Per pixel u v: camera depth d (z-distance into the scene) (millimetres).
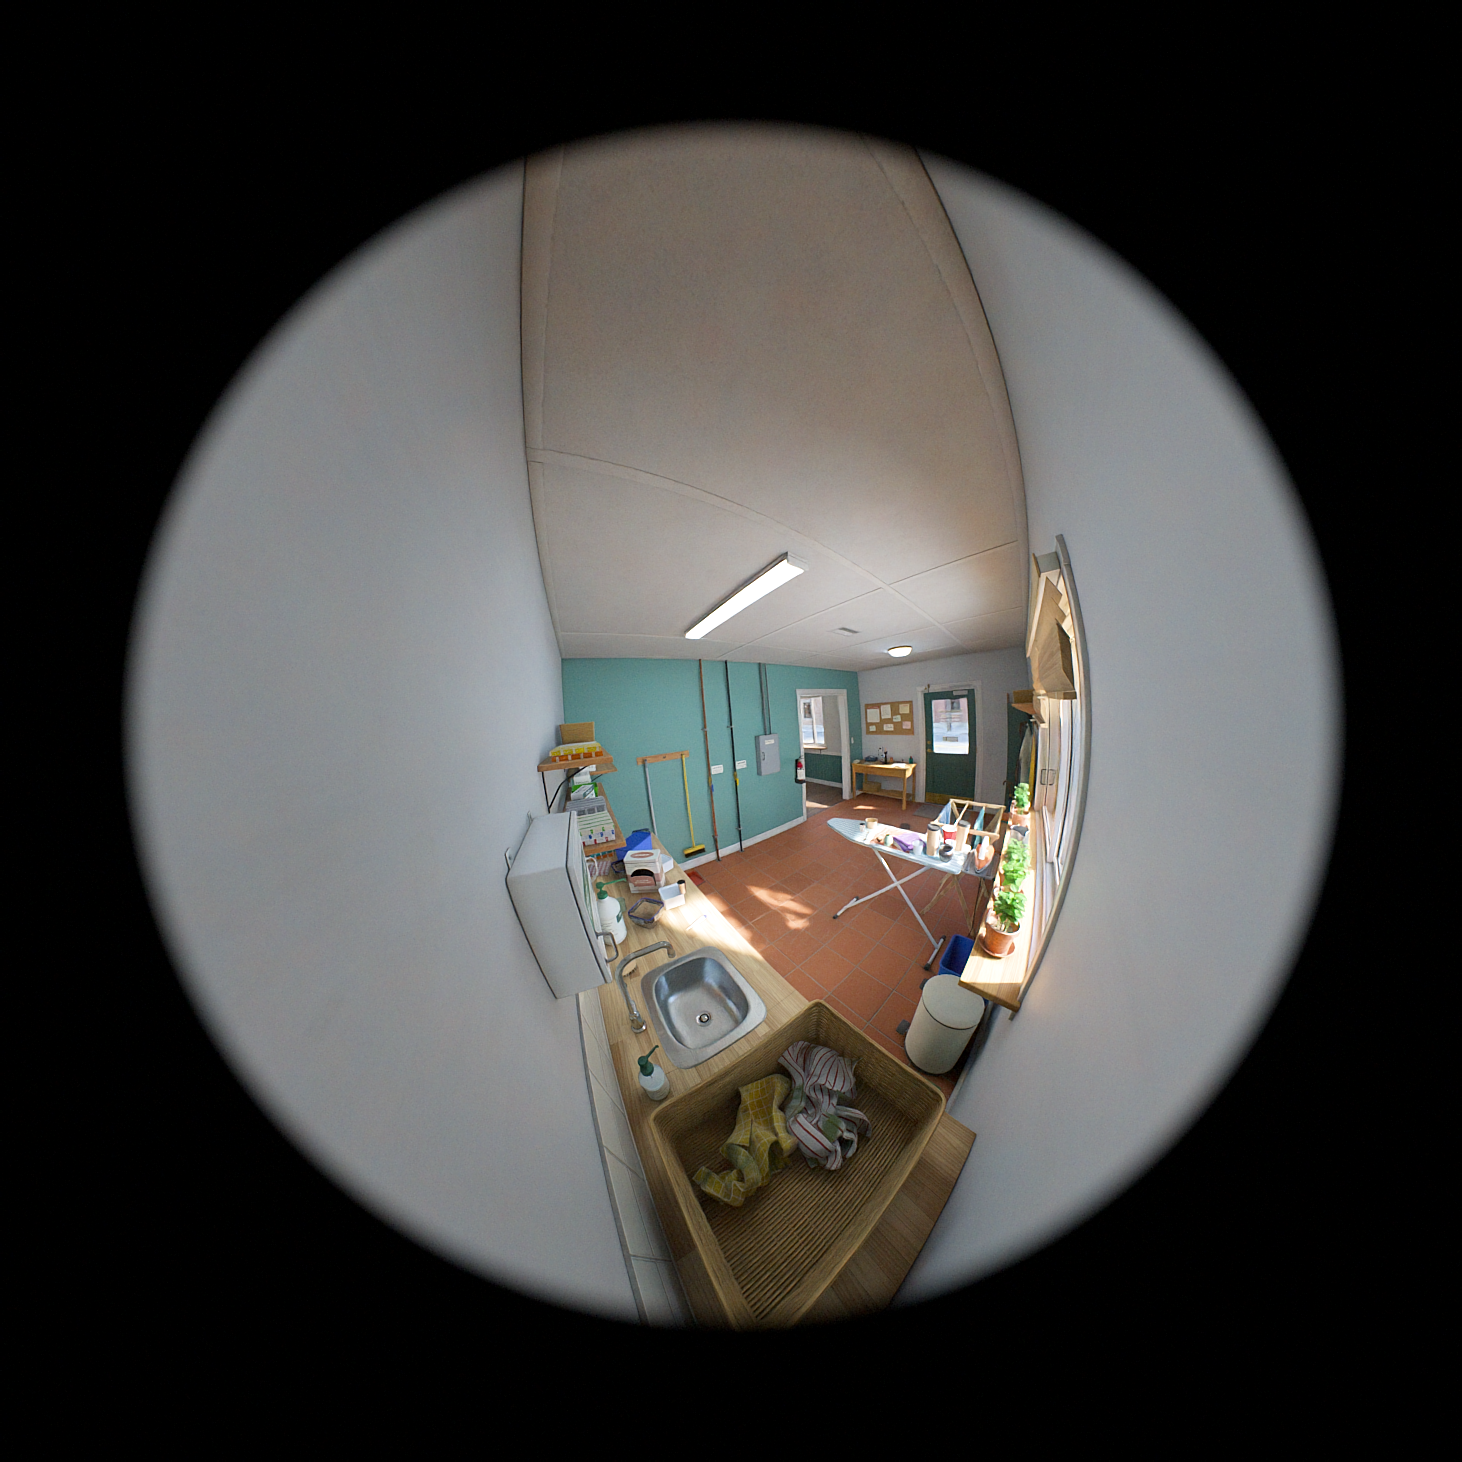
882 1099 290
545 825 539
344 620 79
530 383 241
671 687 2913
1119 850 172
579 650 2118
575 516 655
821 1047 448
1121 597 162
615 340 214
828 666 4245
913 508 683
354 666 92
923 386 282
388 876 99
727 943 930
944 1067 571
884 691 4606
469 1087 71
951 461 458
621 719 2603
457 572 228
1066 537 292
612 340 213
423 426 94
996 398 250
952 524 725
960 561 964
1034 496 399
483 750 329
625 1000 534
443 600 205
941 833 1770
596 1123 183
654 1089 338
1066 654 381
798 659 3520
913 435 410
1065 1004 166
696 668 3087
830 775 5885
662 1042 501
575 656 2281
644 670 2740
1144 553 98
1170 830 88
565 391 282
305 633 54
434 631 193
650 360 262
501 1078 104
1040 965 352
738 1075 357
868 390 320
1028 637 999
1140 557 106
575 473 495
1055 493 263
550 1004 290
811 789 5794
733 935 975
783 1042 435
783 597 1503
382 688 120
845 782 4871
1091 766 325
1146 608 118
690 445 480
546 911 337
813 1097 317
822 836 3502
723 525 823
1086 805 333
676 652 2646
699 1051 478
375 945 69
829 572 1197
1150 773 130
